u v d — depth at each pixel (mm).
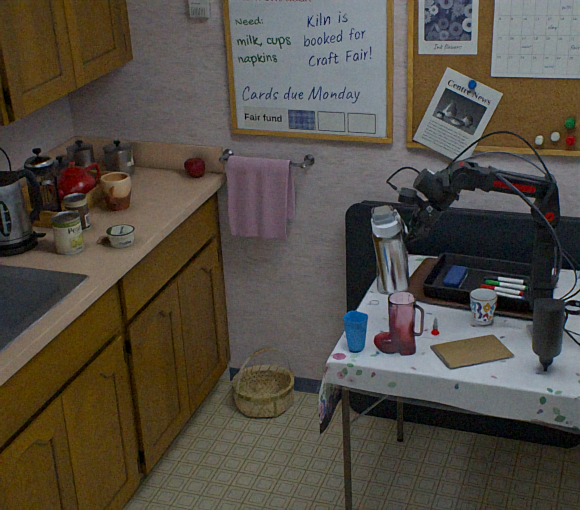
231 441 3764
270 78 3519
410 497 3425
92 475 3079
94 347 2988
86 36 3347
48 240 3242
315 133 3545
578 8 3085
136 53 3675
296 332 3946
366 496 3439
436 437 3726
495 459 3594
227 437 3789
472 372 2725
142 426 3348
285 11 3401
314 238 3742
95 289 2911
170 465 3652
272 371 4054
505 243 3408
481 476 3511
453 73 3293
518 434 3675
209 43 3561
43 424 2769
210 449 3726
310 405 3956
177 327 3530
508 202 3430
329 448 3694
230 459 3664
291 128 3570
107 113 3823
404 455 3636
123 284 3123
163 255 3366
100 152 3881
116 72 3736
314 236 3739
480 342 2854
